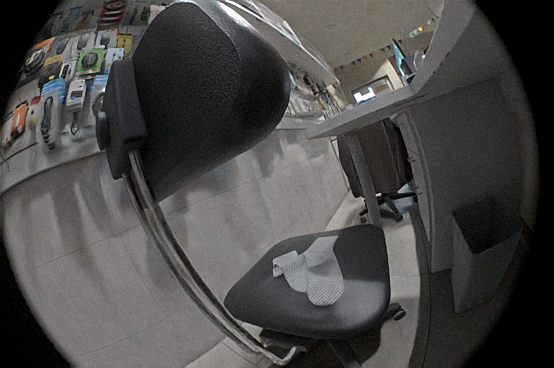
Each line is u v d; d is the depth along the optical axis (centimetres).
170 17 9.0
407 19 234.0
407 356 16.2
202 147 11.0
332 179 197.4
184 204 67.4
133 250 45.7
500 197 16.6
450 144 33.0
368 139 100.7
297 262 39.2
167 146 13.0
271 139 126.6
